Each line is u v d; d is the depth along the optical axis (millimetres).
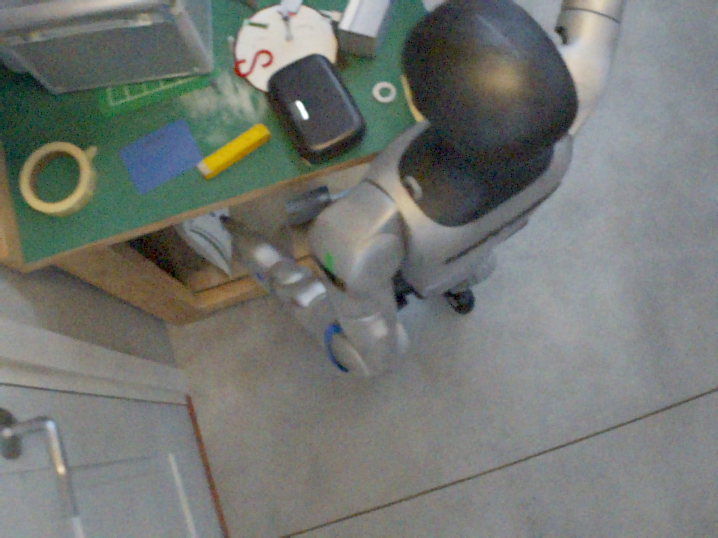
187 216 1001
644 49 1935
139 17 841
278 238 1103
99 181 1000
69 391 1089
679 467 1700
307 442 1752
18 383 921
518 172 682
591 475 1706
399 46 1024
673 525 1671
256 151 999
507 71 512
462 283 1452
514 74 512
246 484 1736
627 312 1785
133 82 1016
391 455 1737
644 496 1689
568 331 1782
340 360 882
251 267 1074
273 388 1783
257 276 1074
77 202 973
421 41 544
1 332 888
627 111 1898
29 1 819
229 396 1783
